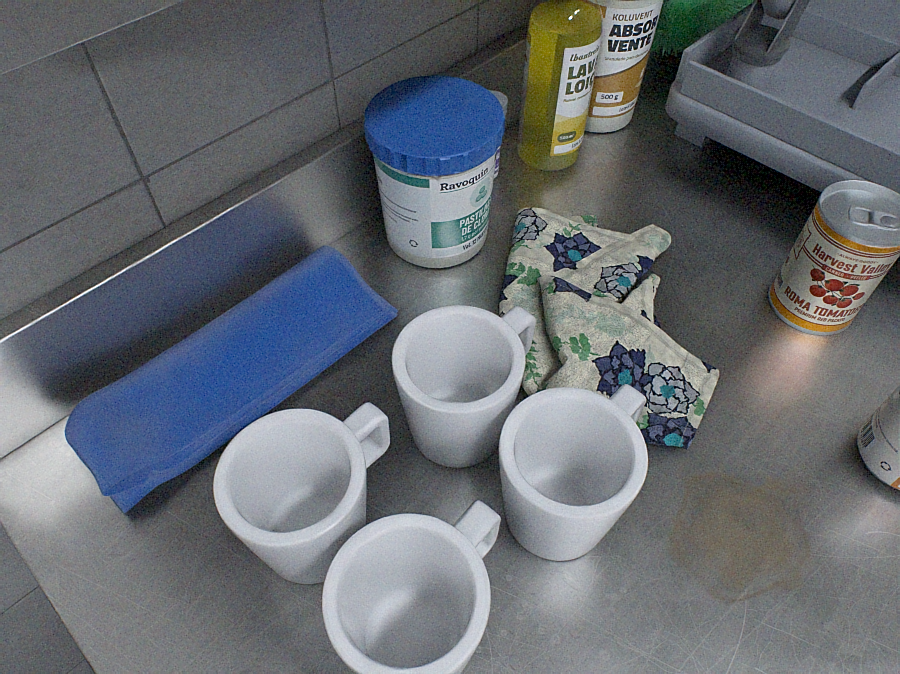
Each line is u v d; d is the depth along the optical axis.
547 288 0.577
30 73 0.407
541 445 0.477
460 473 0.512
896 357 0.575
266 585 0.462
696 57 0.710
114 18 0.171
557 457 0.492
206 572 0.468
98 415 0.506
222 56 0.492
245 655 0.435
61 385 0.524
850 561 0.470
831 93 0.702
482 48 0.699
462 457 0.495
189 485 0.507
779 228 0.672
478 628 0.354
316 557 0.411
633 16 0.658
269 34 0.510
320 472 0.477
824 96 0.698
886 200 0.541
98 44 0.426
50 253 0.481
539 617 0.448
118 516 0.493
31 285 0.485
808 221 0.551
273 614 0.450
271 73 0.531
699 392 0.549
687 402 0.542
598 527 0.408
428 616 0.441
